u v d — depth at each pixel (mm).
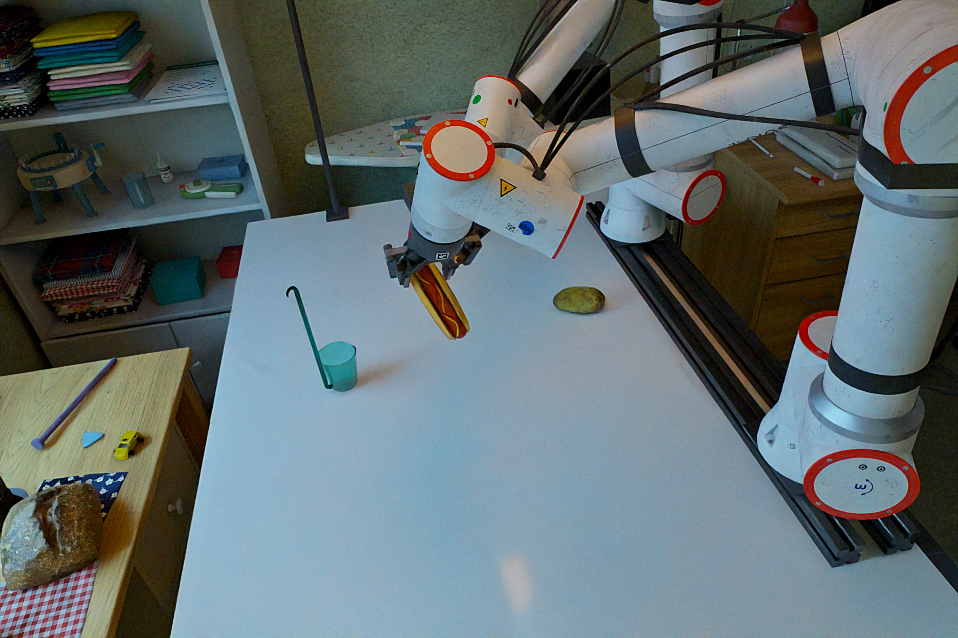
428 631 853
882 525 886
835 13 2298
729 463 1036
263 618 883
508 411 1161
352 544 965
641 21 2202
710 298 1320
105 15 1817
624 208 1471
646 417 1127
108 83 1737
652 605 859
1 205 1964
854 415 711
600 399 1169
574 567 911
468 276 1517
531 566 917
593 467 1048
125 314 2155
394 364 1285
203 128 2133
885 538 894
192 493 1526
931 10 547
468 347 1311
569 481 1030
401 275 950
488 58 2188
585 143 775
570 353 1275
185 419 1524
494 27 2135
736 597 860
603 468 1045
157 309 2166
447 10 2081
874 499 753
